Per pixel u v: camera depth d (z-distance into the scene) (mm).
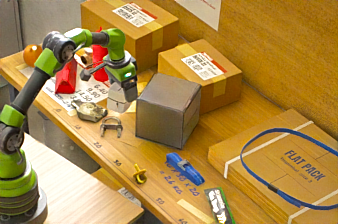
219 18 2564
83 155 3430
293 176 2210
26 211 2093
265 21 2397
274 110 2508
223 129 2428
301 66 2361
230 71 2455
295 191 2168
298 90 2418
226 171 2253
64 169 2296
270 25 2388
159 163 2303
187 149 2353
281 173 2216
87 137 2369
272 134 2335
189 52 2516
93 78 2577
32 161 2313
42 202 2132
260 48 2471
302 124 2375
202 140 2386
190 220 2147
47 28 3580
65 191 2232
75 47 1955
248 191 2208
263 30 2423
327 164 2253
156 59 2633
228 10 2511
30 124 3802
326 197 2156
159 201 2192
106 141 2360
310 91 2378
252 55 2516
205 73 2439
